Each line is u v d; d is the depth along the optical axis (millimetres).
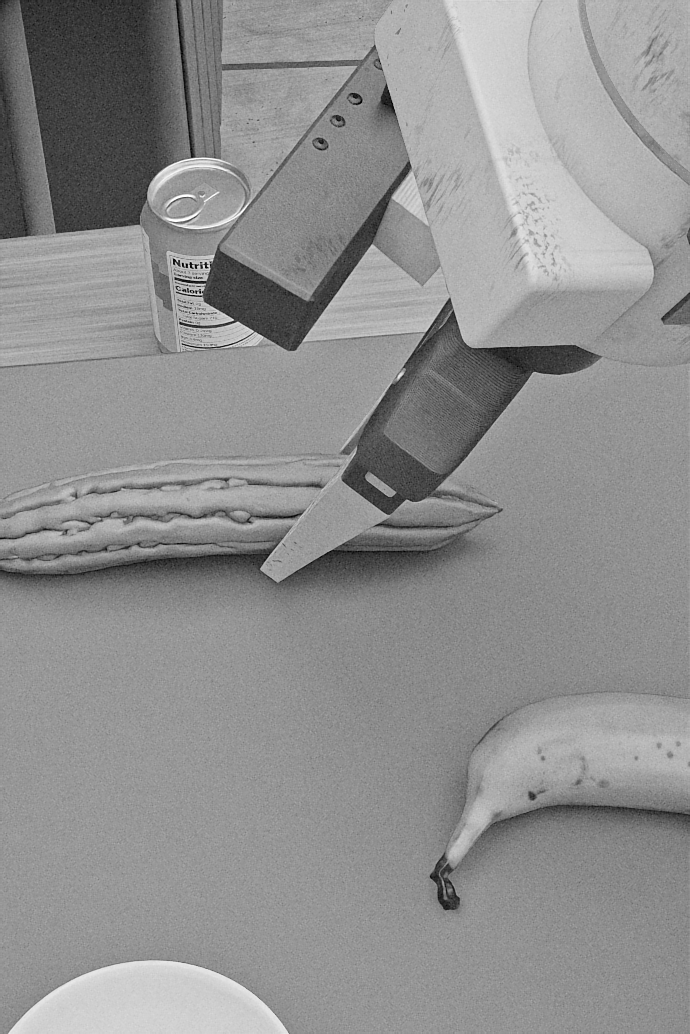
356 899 646
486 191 489
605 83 473
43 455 763
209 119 1679
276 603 719
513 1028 618
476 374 576
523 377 579
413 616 714
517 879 649
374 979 629
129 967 566
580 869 651
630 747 638
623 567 726
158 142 1413
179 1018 580
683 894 645
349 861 654
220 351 795
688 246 488
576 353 571
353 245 558
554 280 479
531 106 496
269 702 693
